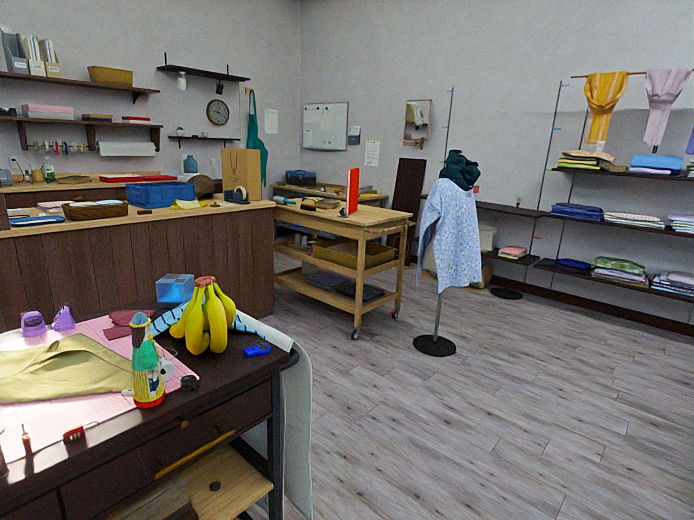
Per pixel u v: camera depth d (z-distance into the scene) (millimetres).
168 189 2435
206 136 4369
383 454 1763
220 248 2594
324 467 1678
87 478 656
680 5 2745
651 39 2881
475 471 1692
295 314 3134
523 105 3539
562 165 3157
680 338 3014
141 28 3751
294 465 1196
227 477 1044
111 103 3705
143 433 698
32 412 700
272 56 4895
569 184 3417
